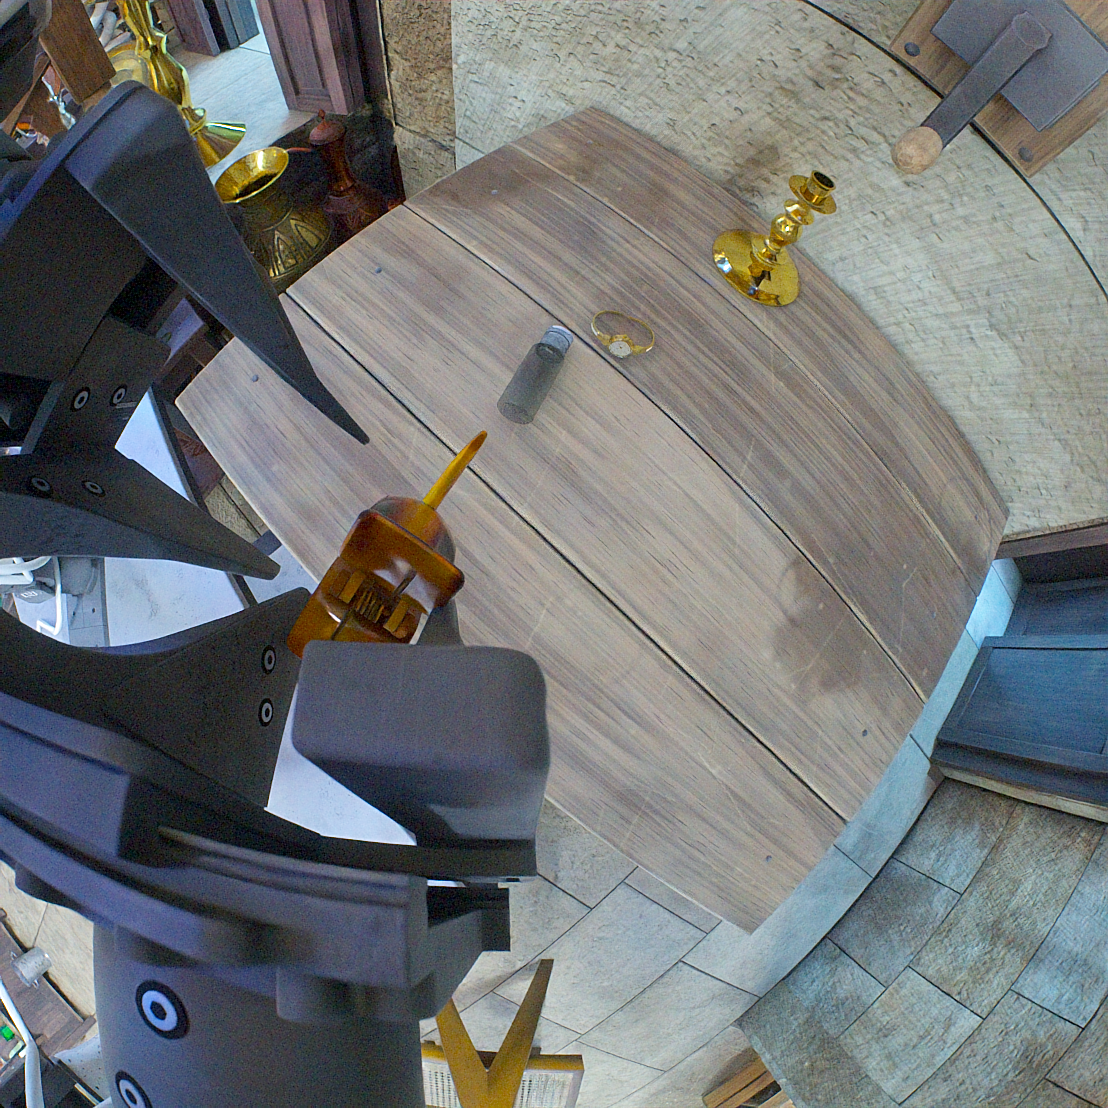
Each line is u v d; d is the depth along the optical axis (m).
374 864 0.065
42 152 0.579
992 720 1.190
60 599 0.301
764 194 0.490
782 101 0.352
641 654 0.420
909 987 0.801
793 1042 0.917
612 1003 1.140
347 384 0.414
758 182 0.480
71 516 0.072
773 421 0.466
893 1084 0.515
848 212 0.424
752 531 0.448
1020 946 0.591
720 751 0.419
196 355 0.687
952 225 0.330
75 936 0.818
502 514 0.419
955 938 0.817
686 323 0.466
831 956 1.151
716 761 0.417
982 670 1.374
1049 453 0.414
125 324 0.084
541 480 0.427
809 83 0.308
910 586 0.469
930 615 0.469
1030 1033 0.318
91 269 0.057
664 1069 1.110
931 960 0.823
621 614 0.423
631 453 0.440
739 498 0.450
